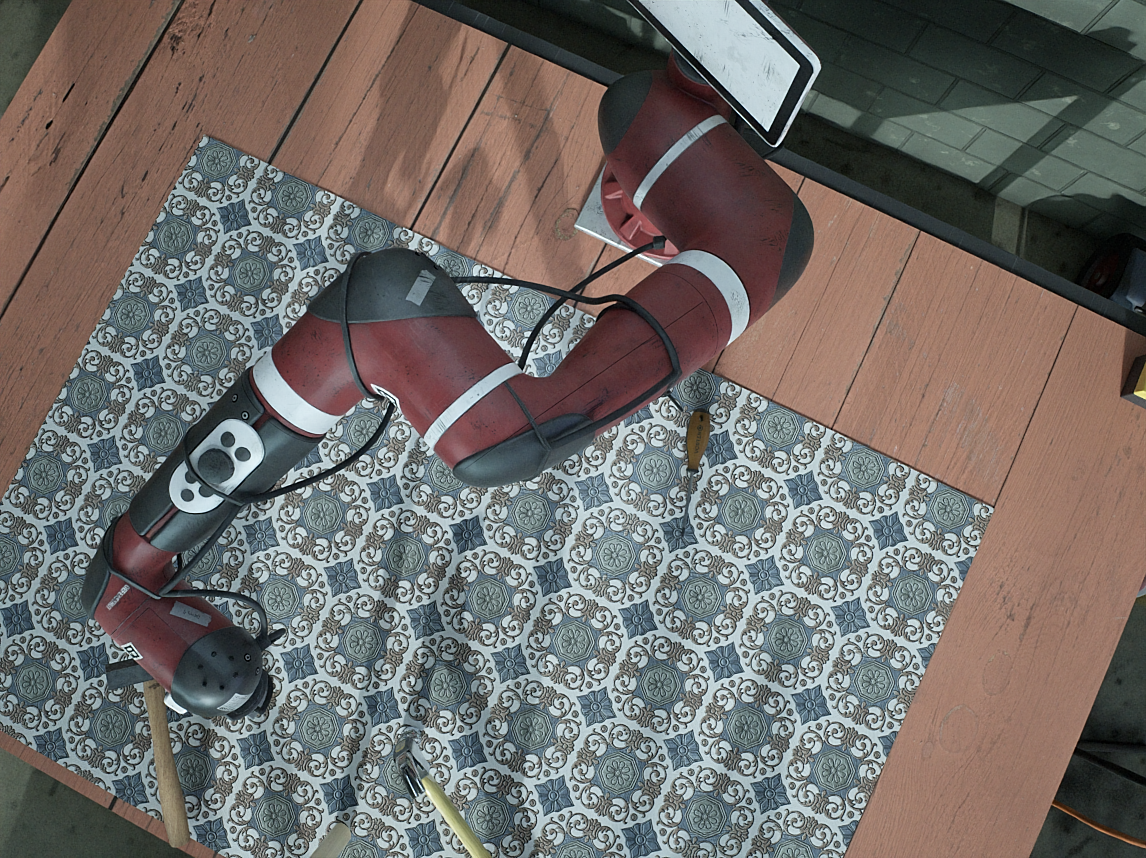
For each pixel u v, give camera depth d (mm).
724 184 879
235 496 765
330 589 1226
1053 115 1754
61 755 1203
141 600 799
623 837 1177
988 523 1223
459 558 1228
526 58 1322
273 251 1289
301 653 1215
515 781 1189
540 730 1197
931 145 2046
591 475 1240
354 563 1230
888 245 1276
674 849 1174
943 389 1248
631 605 1216
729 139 894
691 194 888
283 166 1307
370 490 1242
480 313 1272
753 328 1264
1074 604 1206
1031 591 1210
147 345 1275
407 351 690
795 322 1264
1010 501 1226
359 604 1222
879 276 1270
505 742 1196
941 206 2124
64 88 1331
